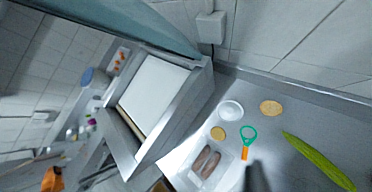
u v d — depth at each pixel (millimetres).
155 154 294
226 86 433
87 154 821
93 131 867
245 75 361
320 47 176
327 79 223
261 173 57
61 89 874
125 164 249
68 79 873
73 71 869
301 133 298
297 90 282
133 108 345
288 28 176
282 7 156
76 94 975
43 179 1078
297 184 278
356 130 255
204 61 215
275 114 327
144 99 330
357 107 225
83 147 880
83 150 867
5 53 600
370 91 197
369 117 232
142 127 303
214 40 271
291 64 238
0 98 671
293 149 297
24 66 673
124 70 365
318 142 279
